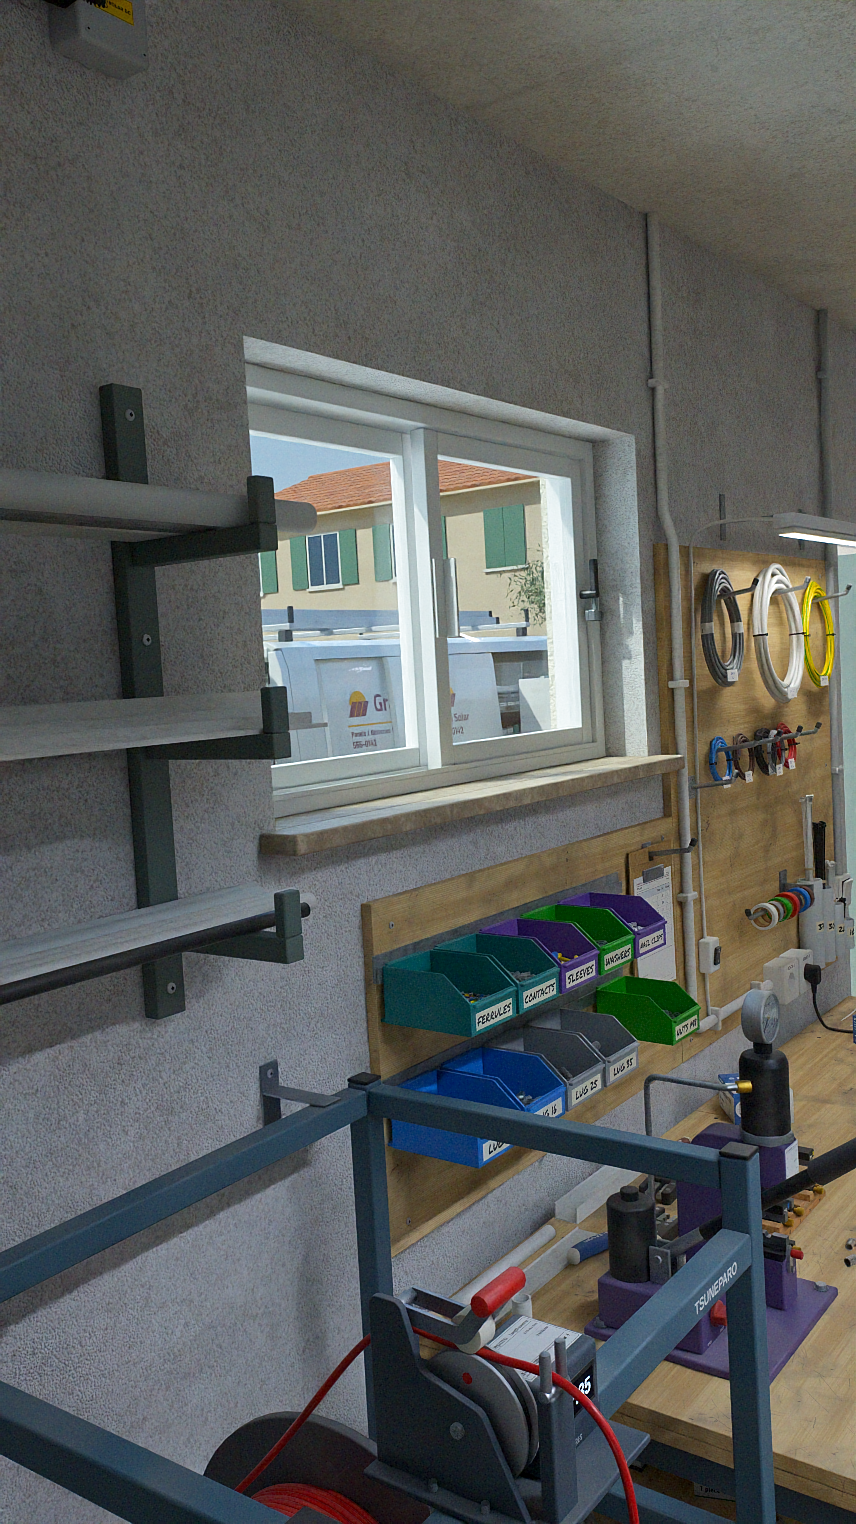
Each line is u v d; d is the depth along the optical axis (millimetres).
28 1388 1229
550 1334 915
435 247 1773
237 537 1210
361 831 1543
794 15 1621
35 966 1076
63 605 1260
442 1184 1753
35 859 1233
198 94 1411
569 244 2076
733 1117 2289
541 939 1864
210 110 1425
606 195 2178
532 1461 856
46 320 1245
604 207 2173
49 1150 1247
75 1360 1273
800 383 2943
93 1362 1291
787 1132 1614
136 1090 1335
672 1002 2119
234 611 1452
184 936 1187
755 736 2445
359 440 1852
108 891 1305
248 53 1474
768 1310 1625
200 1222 1410
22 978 1058
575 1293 1716
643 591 2295
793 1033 2906
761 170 2126
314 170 1567
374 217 1662
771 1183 1614
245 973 1466
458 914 1786
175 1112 1379
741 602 2617
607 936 1925
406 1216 1686
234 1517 747
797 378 2927
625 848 2198
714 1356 1526
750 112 1897
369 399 1789
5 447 1207
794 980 2734
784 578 2720
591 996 2078
